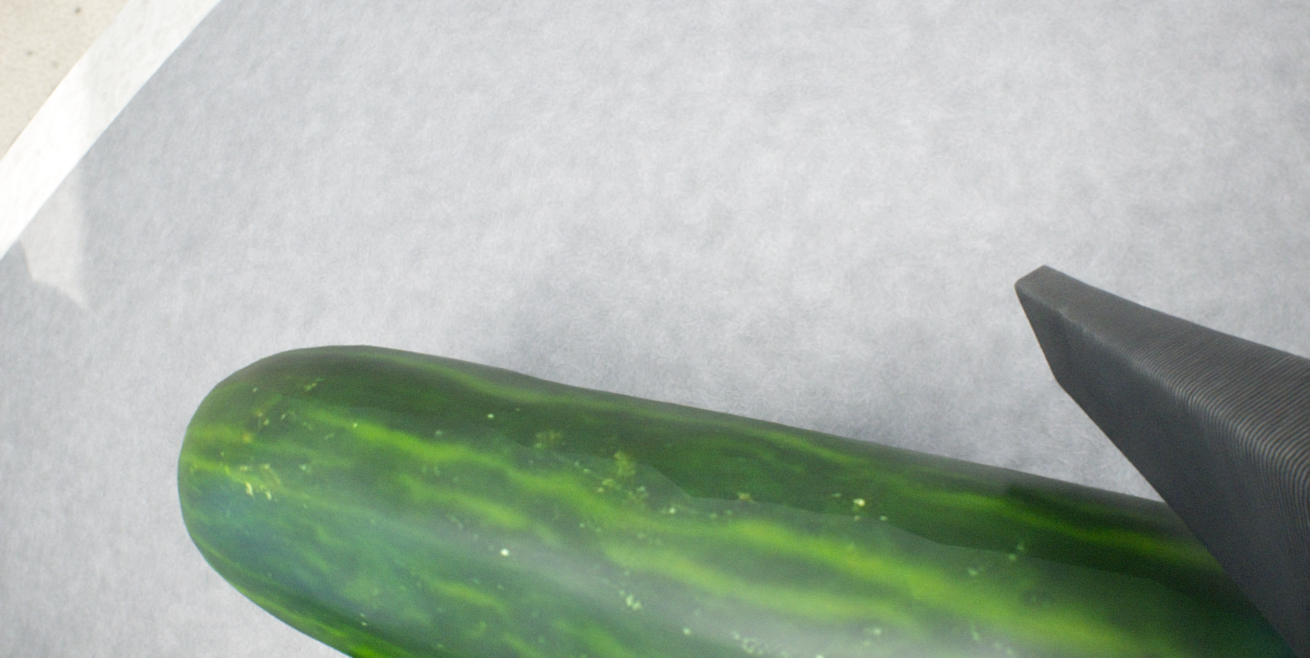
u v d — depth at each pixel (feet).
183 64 0.720
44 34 1.314
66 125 0.798
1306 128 0.375
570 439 0.243
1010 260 0.417
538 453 0.241
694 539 0.216
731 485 0.224
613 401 0.265
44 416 0.677
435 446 0.249
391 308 0.552
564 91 0.535
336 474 0.254
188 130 0.689
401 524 0.243
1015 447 0.394
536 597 0.230
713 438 0.238
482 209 0.543
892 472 0.225
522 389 0.271
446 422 0.253
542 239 0.520
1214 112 0.395
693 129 0.493
